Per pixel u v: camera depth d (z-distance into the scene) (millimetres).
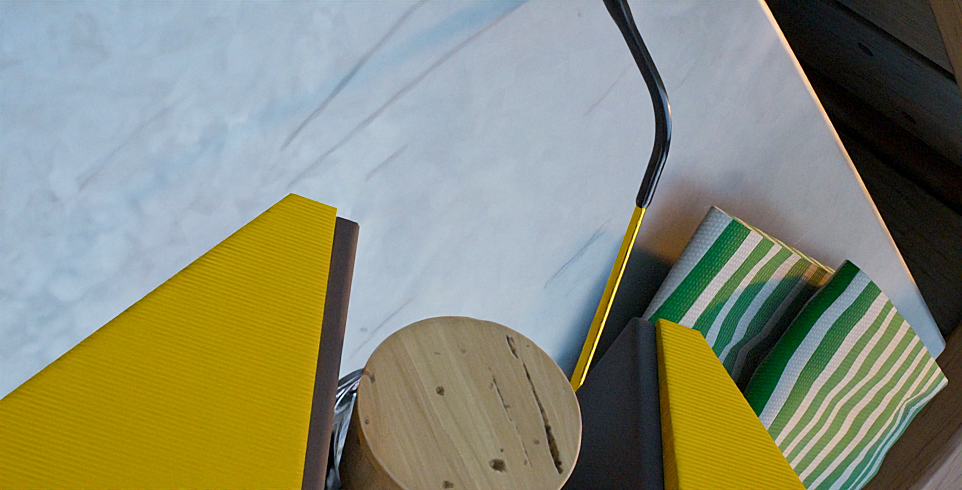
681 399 103
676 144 331
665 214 345
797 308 383
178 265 254
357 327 296
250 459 83
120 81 223
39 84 213
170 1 220
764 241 348
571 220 322
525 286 326
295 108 250
